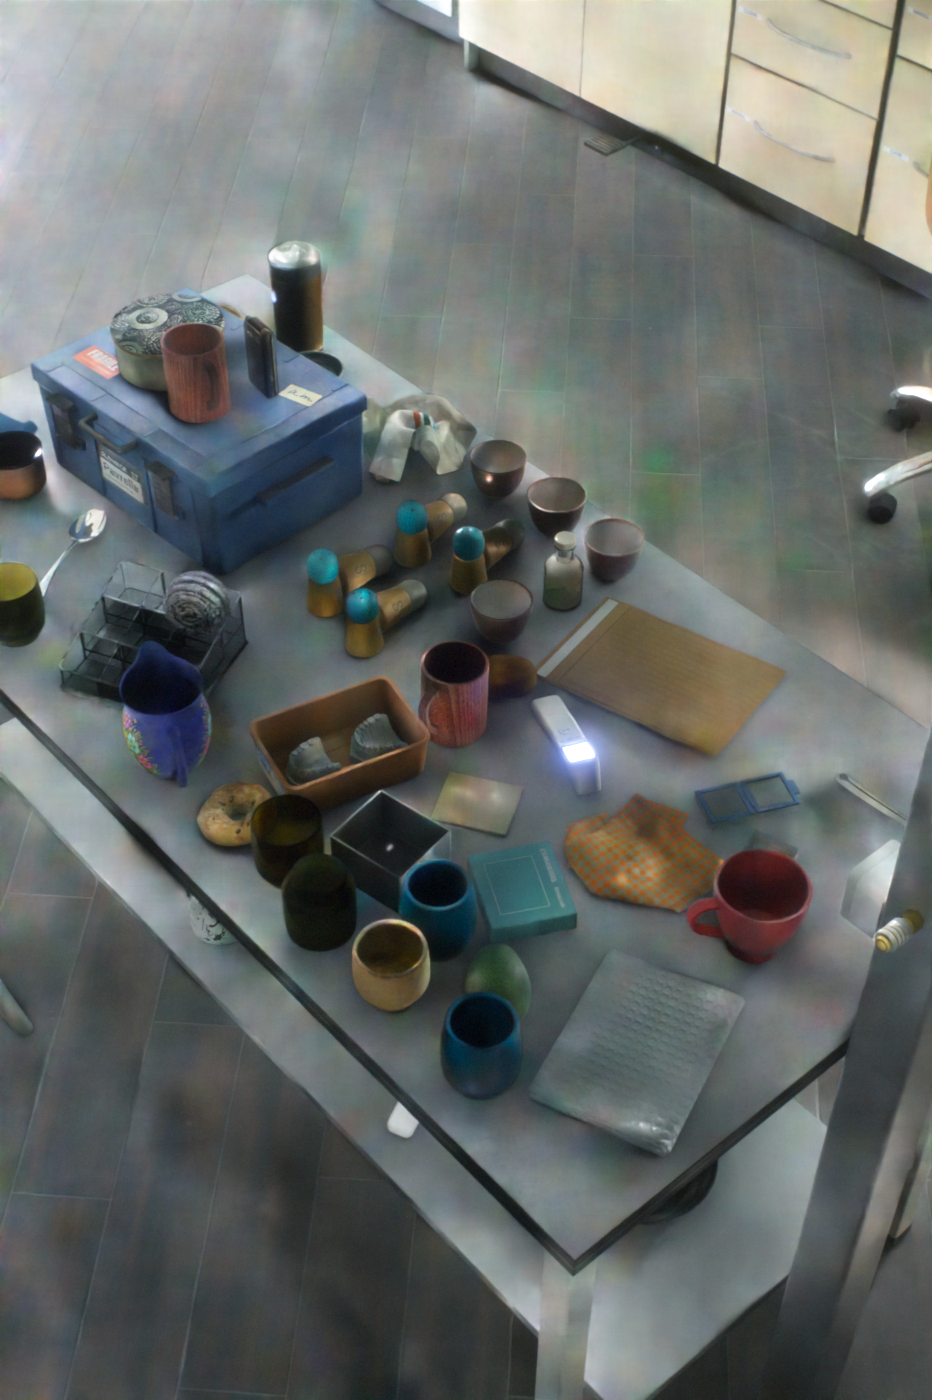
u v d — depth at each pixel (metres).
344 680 2.240
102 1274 2.620
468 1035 1.836
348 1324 2.564
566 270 4.515
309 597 2.308
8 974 2.998
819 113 4.330
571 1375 1.996
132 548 2.420
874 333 4.311
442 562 2.397
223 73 5.278
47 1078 2.855
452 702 2.103
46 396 2.453
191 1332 2.557
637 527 2.352
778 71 4.366
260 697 2.219
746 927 1.861
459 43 5.401
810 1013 1.885
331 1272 2.620
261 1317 2.572
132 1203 2.700
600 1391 2.228
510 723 2.186
